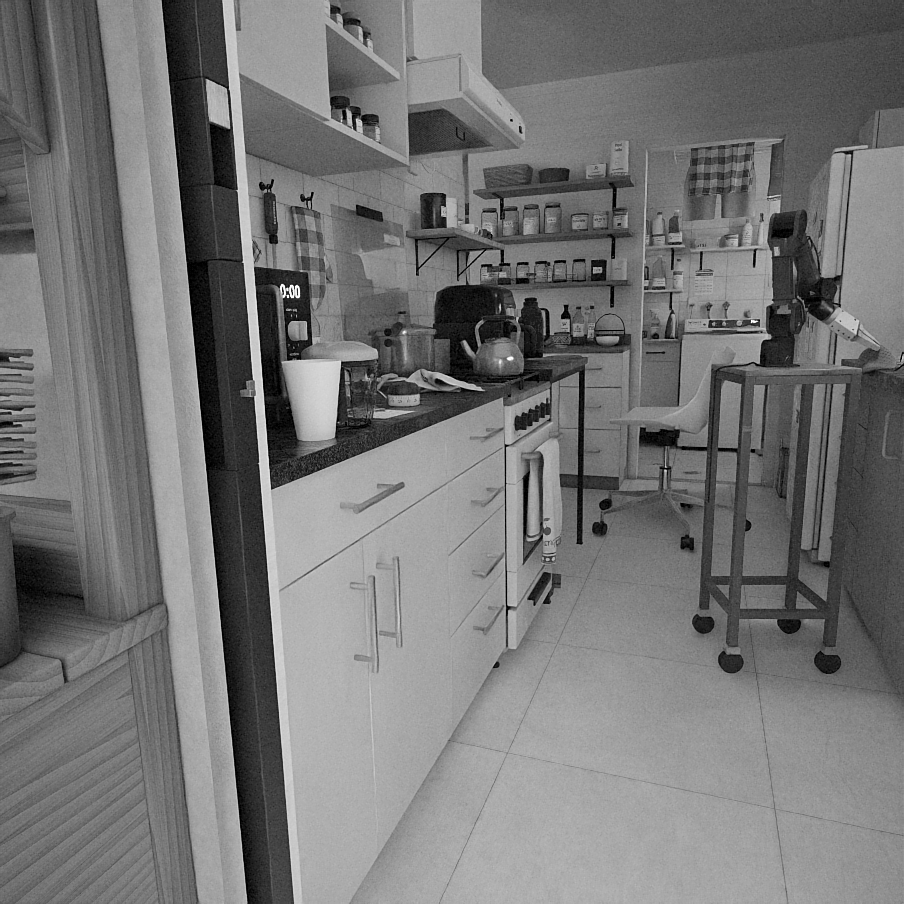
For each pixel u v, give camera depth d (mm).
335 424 1046
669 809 1487
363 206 2170
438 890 1289
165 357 541
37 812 482
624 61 3929
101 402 517
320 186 1996
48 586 608
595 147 4221
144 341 546
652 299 5954
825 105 3761
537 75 4123
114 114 515
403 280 2570
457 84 1780
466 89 1775
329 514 1023
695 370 5307
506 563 2006
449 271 3022
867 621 2097
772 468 4200
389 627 1245
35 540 603
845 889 1270
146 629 562
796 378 1863
